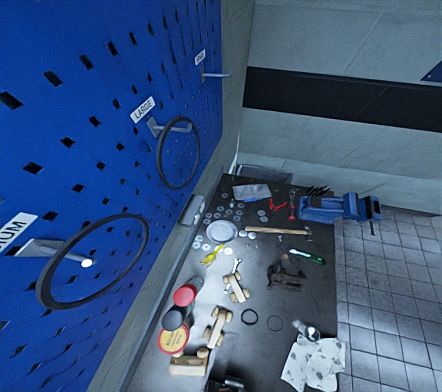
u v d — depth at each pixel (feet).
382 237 5.476
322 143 3.670
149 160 0.772
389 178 4.352
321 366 1.742
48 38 0.331
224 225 2.601
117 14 0.441
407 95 2.444
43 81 0.344
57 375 0.638
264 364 1.779
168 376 1.718
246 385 1.693
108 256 0.706
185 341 1.655
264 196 2.924
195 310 2.025
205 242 2.479
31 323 0.478
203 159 1.567
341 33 1.970
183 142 1.052
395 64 2.137
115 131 0.547
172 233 1.652
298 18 1.925
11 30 0.286
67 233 0.497
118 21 0.449
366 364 3.820
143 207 0.846
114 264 0.763
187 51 0.792
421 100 2.468
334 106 2.824
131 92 0.560
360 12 1.788
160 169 0.718
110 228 0.798
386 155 3.622
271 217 2.721
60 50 0.354
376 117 2.856
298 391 1.677
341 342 1.817
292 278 1.953
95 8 0.390
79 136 0.445
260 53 2.324
